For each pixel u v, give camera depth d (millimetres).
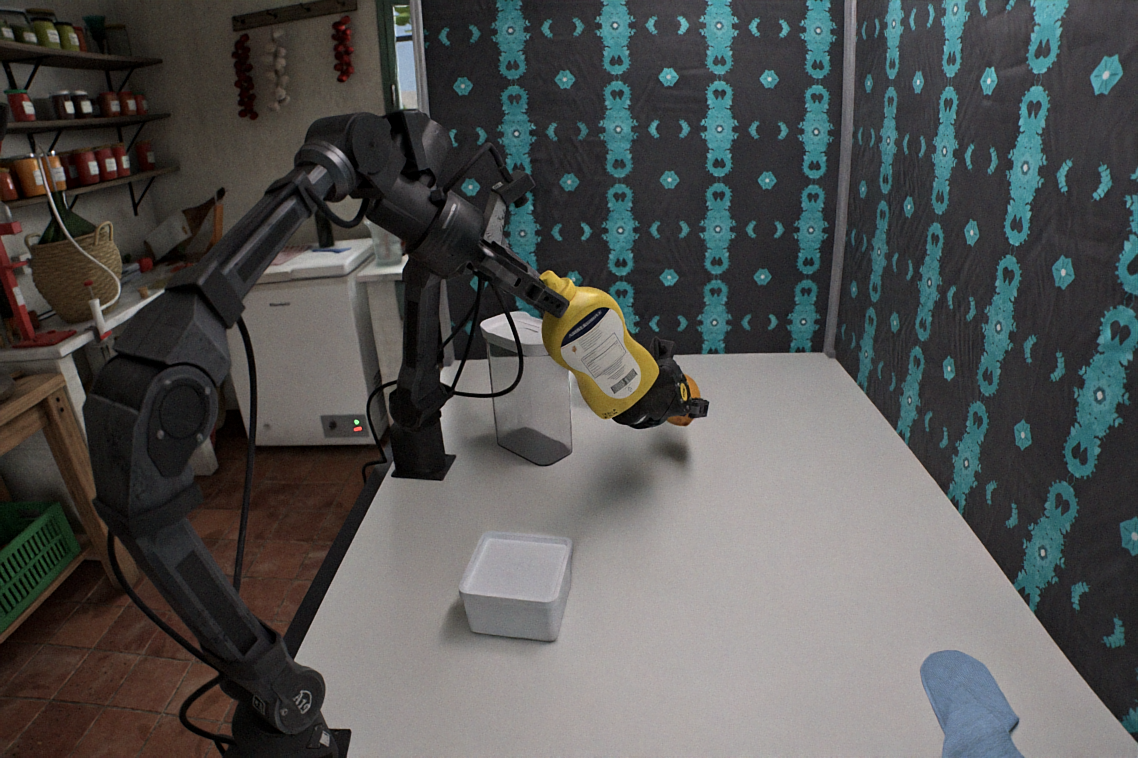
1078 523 597
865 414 1176
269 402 2669
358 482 2540
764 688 630
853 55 1158
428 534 908
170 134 2664
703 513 927
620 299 1435
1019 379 718
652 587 790
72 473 1695
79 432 1716
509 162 1313
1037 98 630
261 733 497
